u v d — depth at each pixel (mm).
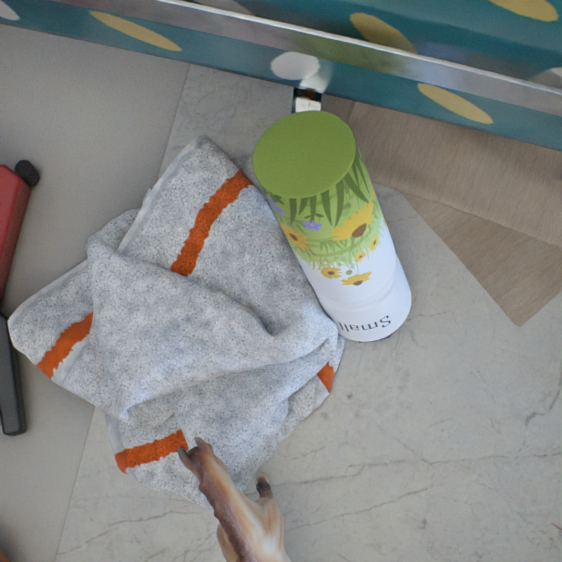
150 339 837
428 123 916
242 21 653
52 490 872
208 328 846
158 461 853
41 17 757
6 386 856
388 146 917
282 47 677
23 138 924
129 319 843
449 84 670
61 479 874
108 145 923
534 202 905
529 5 596
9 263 896
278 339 818
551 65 643
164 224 865
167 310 845
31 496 871
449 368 888
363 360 889
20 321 865
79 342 868
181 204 860
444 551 862
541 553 862
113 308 846
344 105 925
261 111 926
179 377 836
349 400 884
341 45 653
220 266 858
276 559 746
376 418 881
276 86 930
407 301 847
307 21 668
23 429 859
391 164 912
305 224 718
